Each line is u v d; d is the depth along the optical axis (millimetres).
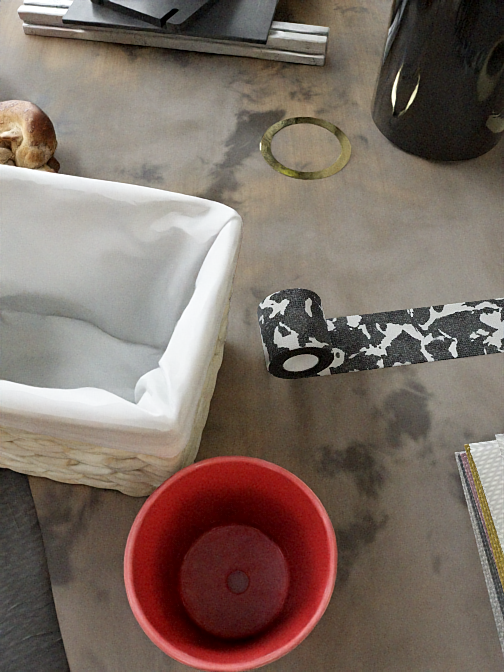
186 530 369
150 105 615
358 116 608
